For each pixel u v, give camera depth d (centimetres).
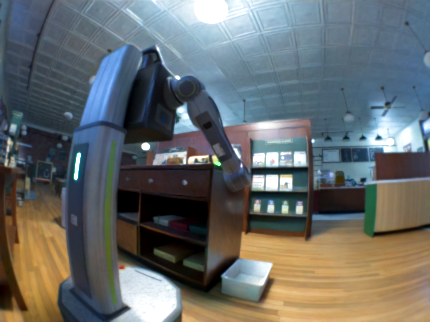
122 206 180.0
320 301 70.8
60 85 370.6
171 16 217.6
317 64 294.2
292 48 267.6
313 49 254.2
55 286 56.9
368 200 202.2
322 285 90.0
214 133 65.9
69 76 341.6
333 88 363.6
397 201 149.3
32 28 128.8
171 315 45.3
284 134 283.9
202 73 392.4
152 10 199.3
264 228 272.1
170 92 60.8
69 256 41.8
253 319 66.6
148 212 140.9
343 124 564.5
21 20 87.7
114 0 159.1
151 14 208.1
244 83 421.5
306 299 77.6
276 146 285.7
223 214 116.8
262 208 280.5
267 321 63.2
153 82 56.8
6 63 164.6
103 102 47.4
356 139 653.4
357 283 75.3
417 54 102.8
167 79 61.5
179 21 230.2
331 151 717.9
